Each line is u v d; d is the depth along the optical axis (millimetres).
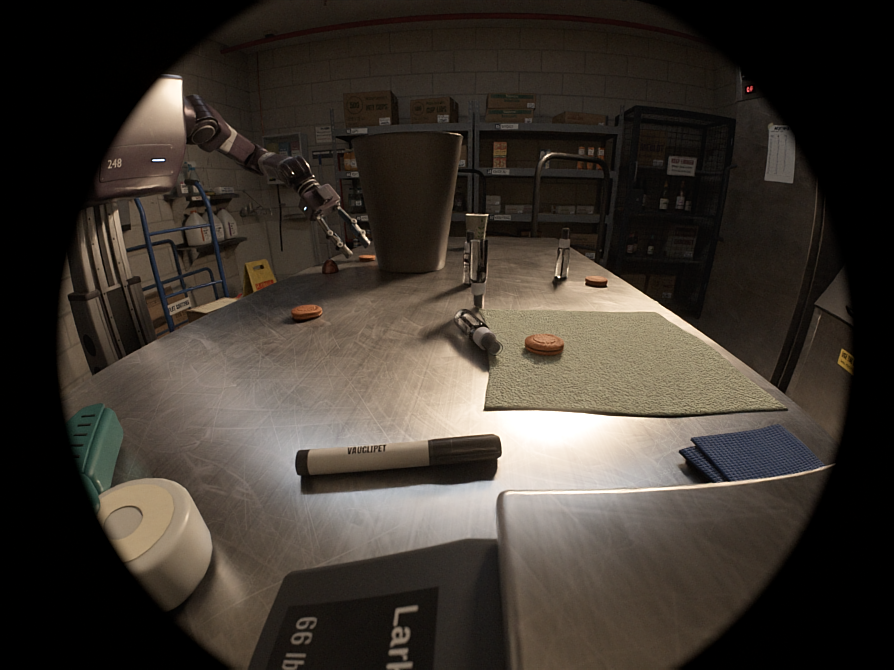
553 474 224
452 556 115
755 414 276
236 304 587
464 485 216
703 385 323
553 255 1039
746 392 307
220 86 2694
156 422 268
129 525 133
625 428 267
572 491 117
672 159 2660
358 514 195
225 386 327
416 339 436
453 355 392
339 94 3095
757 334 1557
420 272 809
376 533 183
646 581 85
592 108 2983
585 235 3045
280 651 99
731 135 2523
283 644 102
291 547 173
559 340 396
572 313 525
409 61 2942
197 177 2620
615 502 111
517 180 3303
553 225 3445
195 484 209
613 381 334
